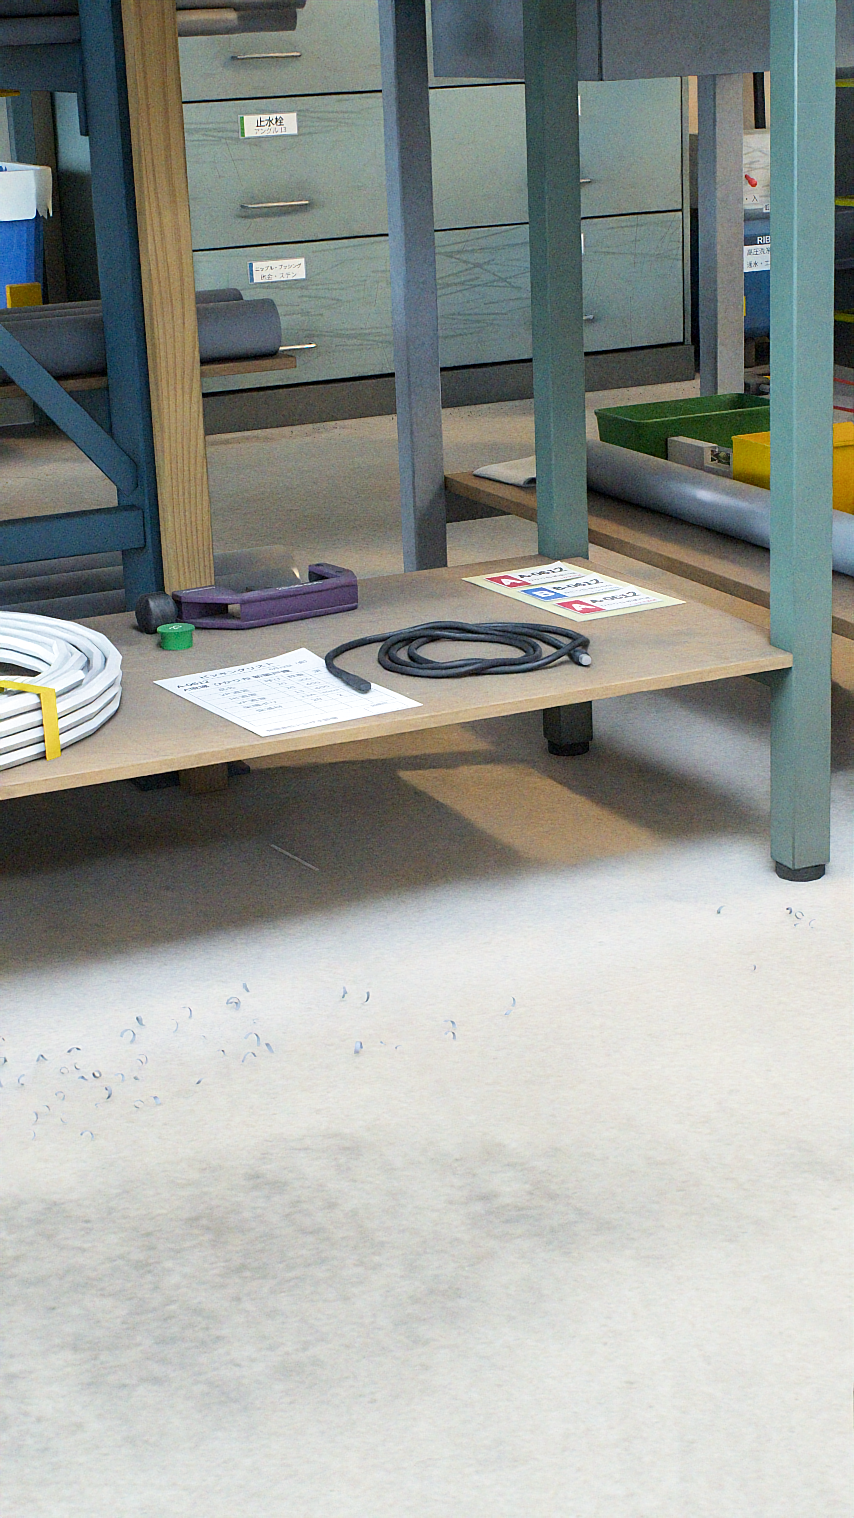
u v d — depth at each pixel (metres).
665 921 2.143
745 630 2.241
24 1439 1.407
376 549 3.634
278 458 4.391
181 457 2.442
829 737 2.194
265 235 4.611
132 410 2.478
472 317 4.829
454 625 2.257
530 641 2.208
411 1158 1.726
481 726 2.736
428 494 3.163
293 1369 1.467
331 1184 1.694
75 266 4.764
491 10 2.847
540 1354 1.471
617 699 2.817
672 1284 1.544
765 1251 1.580
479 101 4.721
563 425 2.513
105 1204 1.679
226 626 2.317
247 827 2.434
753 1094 1.803
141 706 2.081
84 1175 1.722
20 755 1.926
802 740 2.183
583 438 2.526
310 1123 1.787
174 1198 1.683
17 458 4.501
